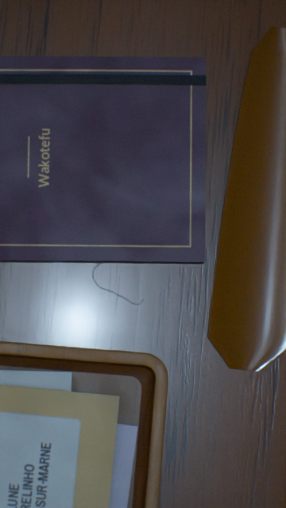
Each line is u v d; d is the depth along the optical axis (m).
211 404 0.703
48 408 0.690
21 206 0.693
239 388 0.704
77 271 0.706
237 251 0.703
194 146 0.695
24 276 0.706
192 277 0.707
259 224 0.707
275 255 0.706
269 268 0.706
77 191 0.694
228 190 0.698
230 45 0.714
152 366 0.674
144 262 0.698
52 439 0.689
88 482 0.688
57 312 0.705
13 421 0.690
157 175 0.694
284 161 0.708
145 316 0.705
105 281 0.706
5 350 0.674
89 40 0.713
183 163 0.695
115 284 0.706
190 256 0.692
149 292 0.706
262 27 0.714
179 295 0.706
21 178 0.694
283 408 0.703
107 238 0.692
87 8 0.714
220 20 0.714
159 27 0.714
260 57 0.704
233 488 0.701
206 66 0.713
